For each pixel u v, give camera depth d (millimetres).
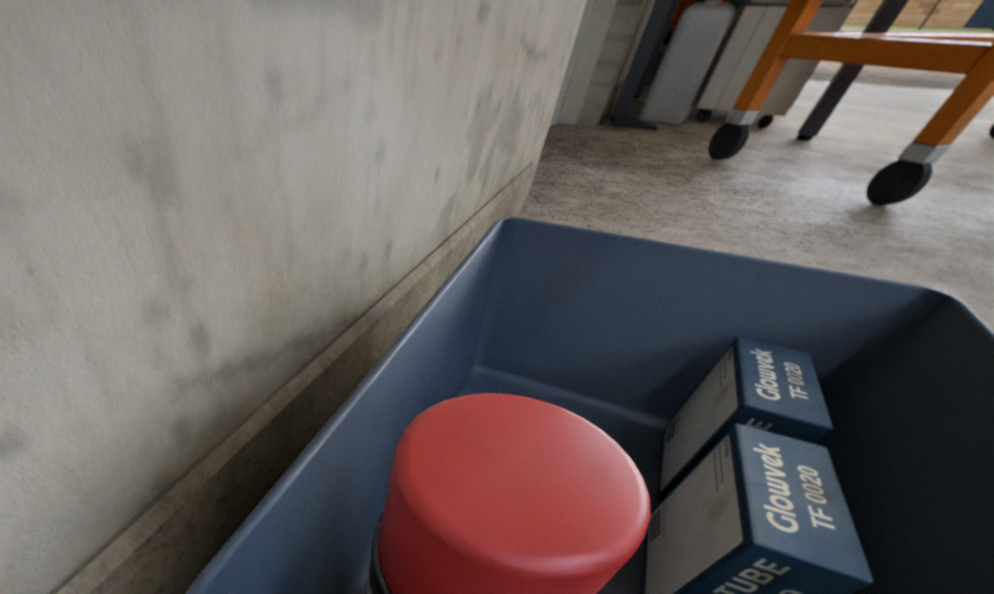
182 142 144
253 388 235
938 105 1677
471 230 473
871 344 267
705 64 1197
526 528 89
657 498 296
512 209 622
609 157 997
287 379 264
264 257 202
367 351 342
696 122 1329
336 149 218
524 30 395
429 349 239
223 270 182
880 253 624
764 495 189
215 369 202
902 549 204
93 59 113
